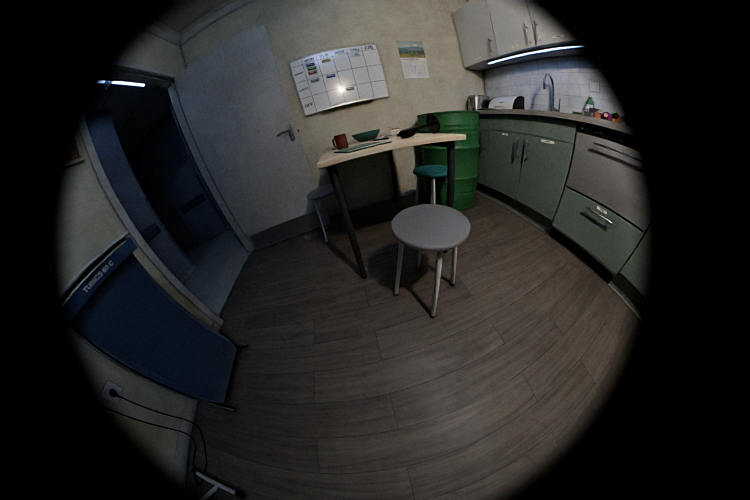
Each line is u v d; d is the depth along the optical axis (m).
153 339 0.294
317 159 1.530
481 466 0.161
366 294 0.935
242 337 0.844
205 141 1.000
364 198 1.851
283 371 0.646
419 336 0.657
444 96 1.233
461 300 0.725
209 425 0.376
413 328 0.697
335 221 1.791
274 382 0.600
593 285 0.367
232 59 0.671
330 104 1.225
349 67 1.029
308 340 0.773
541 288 0.563
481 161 1.278
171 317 0.408
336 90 1.152
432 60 0.996
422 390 0.469
